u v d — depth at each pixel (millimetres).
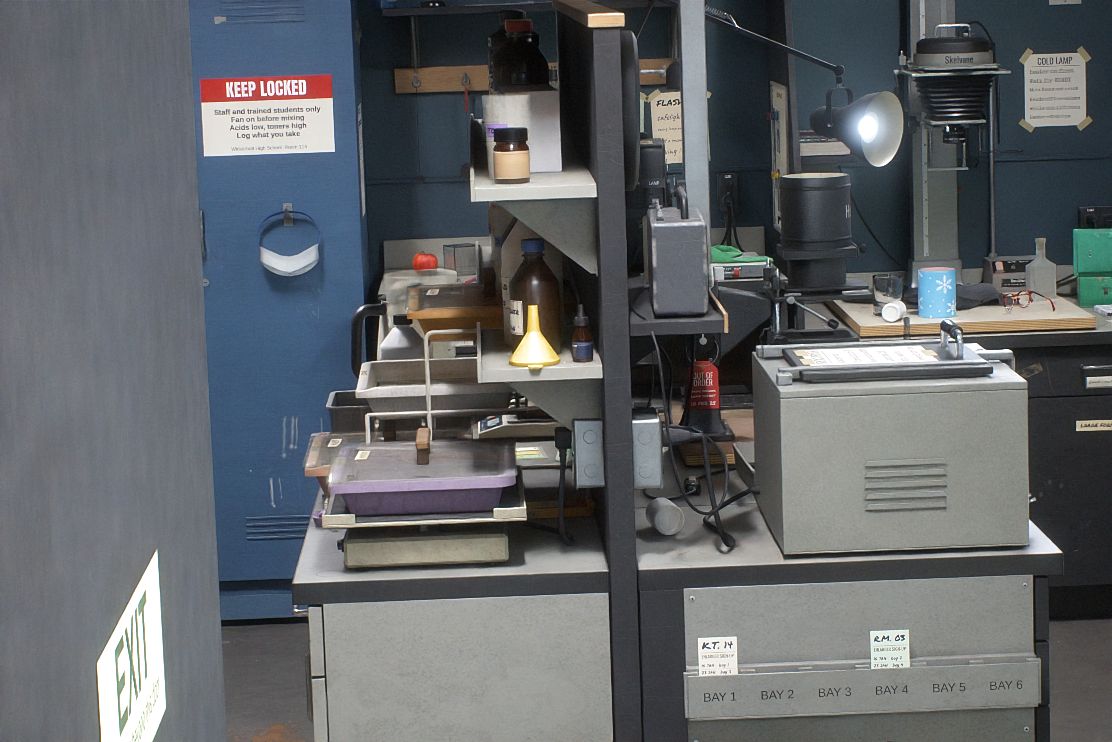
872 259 8036
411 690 4173
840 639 4178
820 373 4203
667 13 7924
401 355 5286
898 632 4162
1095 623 7388
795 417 4158
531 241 4210
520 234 4317
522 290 4204
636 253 4740
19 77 1426
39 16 1501
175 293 2122
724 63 7948
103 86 1751
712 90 7957
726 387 7913
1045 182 8020
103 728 1636
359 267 7537
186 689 2093
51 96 1533
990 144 7908
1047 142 8004
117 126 1813
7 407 1352
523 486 4412
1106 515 7342
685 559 4217
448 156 7962
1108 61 7978
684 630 4172
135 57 1925
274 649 7414
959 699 4163
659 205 4345
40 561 1434
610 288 4099
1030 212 8031
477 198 4077
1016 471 4179
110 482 1713
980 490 4181
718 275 5086
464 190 7976
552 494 4764
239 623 7723
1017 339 7249
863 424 4163
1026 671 4161
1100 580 7365
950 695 4162
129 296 1842
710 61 7946
